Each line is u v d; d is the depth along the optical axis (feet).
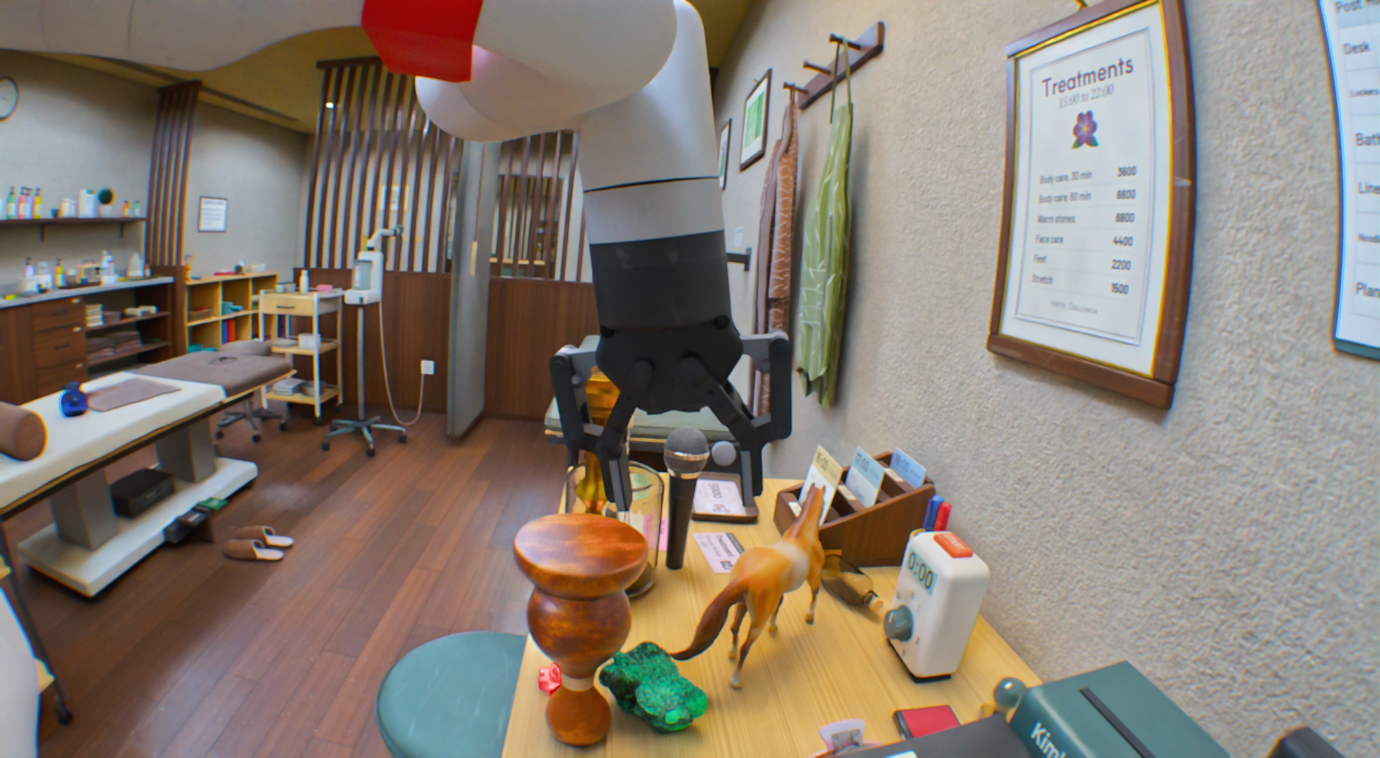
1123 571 1.339
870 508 2.385
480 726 2.165
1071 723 0.743
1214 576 0.991
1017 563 1.879
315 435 9.978
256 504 6.877
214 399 5.972
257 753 3.000
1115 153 1.420
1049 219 1.792
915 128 2.937
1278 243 0.859
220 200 14.229
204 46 0.444
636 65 0.651
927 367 2.767
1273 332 0.889
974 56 2.278
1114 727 0.703
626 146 0.898
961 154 2.465
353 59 10.695
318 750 3.284
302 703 3.717
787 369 1.063
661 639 1.833
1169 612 1.119
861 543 2.396
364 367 12.091
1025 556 1.839
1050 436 1.796
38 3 0.246
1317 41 0.598
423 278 11.861
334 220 11.454
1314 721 0.534
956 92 2.474
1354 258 0.619
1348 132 0.576
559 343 12.411
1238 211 0.985
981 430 2.248
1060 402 1.758
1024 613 1.776
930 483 2.417
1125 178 1.387
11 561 1.986
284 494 7.386
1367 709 0.399
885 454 2.824
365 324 11.913
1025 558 1.837
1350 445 0.635
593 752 1.287
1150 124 1.247
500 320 12.199
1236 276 1.010
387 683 2.334
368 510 7.497
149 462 7.137
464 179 9.638
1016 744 0.800
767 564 1.617
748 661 1.746
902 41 3.040
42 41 0.293
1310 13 0.588
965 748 0.823
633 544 1.252
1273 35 0.735
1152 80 1.205
